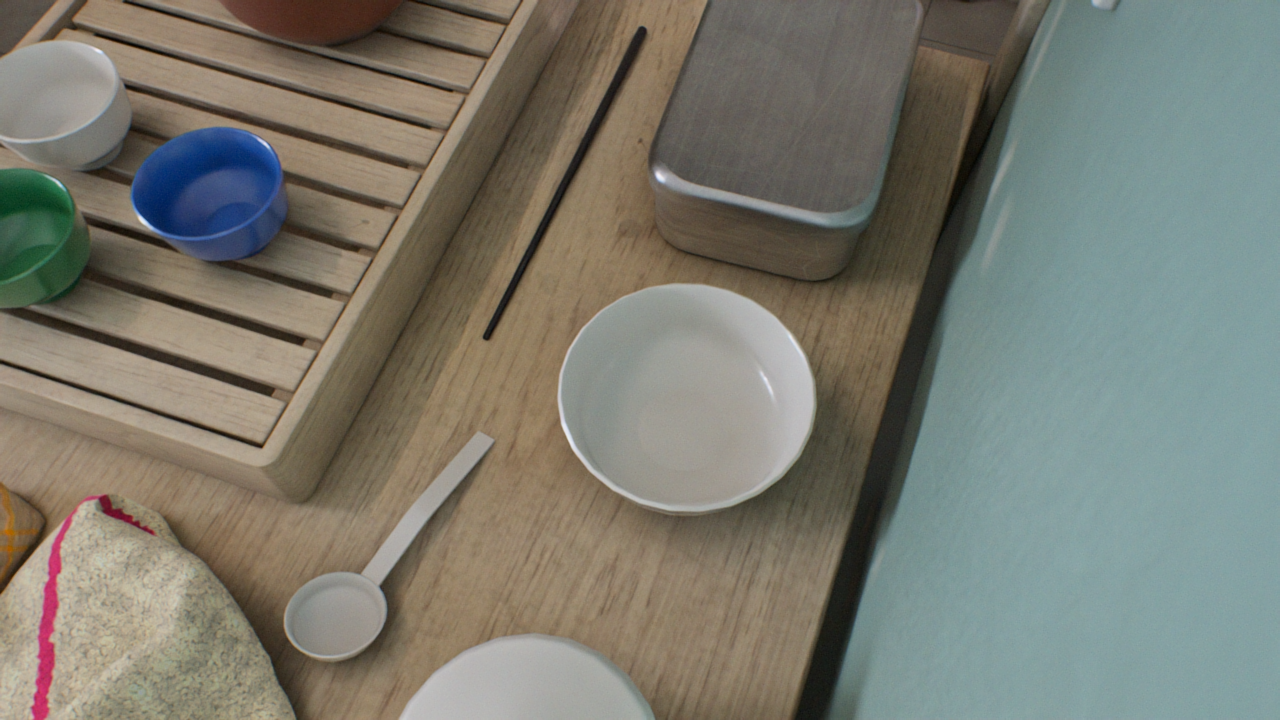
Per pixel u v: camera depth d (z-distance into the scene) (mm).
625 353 454
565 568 427
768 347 440
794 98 479
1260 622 99
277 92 501
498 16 529
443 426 461
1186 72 198
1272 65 152
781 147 464
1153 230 182
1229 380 126
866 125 470
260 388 465
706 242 490
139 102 498
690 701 400
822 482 446
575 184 531
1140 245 186
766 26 503
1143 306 171
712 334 456
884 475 502
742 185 454
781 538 433
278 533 436
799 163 460
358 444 457
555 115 555
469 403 467
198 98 500
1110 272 201
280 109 496
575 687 306
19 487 448
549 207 519
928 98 558
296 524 438
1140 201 197
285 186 437
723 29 503
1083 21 365
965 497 269
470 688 306
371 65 515
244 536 436
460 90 507
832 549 430
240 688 380
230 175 457
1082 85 316
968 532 250
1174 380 145
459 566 428
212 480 449
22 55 463
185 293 443
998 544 215
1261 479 109
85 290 444
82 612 381
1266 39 159
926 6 1651
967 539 248
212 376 468
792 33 501
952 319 441
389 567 418
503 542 433
